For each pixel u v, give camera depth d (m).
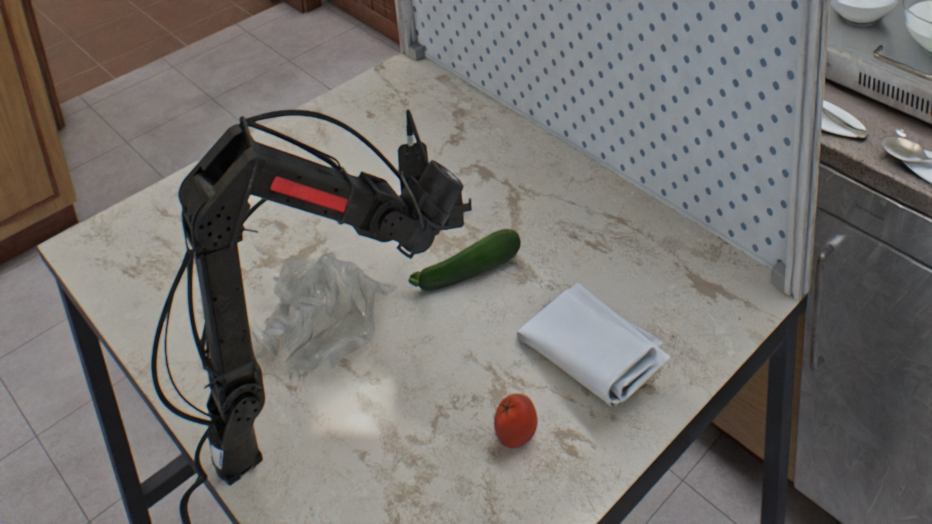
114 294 1.697
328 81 3.806
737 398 2.223
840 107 1.888
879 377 1.872
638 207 1.851
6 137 2.853
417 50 2.297
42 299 2.870
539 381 1.517
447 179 1.460
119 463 1.994
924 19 1.896
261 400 1.370
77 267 1.755
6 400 2.568
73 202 3.055
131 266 1.754
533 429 1.404
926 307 1.744
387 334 1.605
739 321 1.608
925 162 1.730
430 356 1.564
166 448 2.432
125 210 1.883
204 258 1.257
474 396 1.497
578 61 1.914
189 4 4.360
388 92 2.199
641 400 1.482
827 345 1.943
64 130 3.579
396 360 1.559
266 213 1.865
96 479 2.364
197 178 1.268
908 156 1.741
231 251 1.277
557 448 1.416
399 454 1.415
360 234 1.392
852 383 1.927
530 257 1.746
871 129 1.826
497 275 1.711
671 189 1.831
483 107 2.140
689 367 1.532
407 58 2.317
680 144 1.776
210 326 1.300
